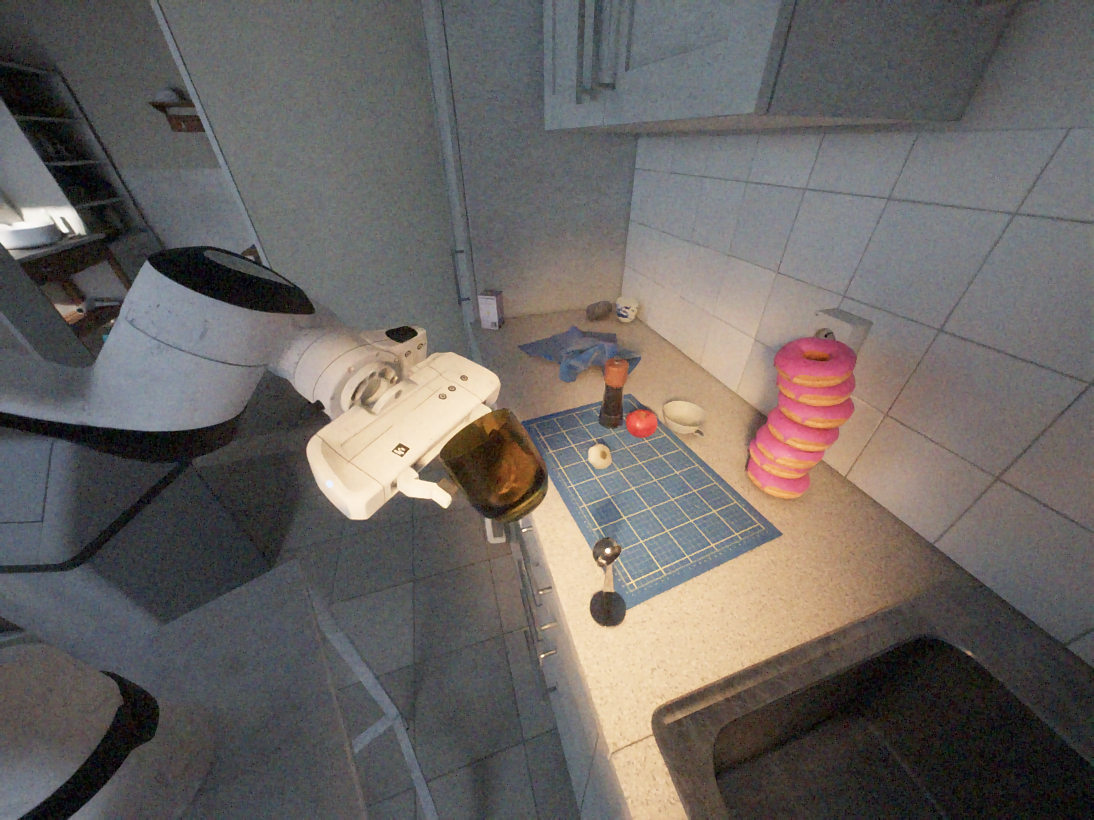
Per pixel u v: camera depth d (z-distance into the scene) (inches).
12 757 10.87
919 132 20.50
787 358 22.15
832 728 23.26
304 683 18.97
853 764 21.91
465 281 58.87
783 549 22.99
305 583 24.34
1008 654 18.21
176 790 15.17
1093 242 15.71
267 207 58.22
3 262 56.79
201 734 16.69
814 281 27.54
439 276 71.62
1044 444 18.03
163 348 10.67
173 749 15.35
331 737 17.25
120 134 136.95
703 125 25.04
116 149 138.65
